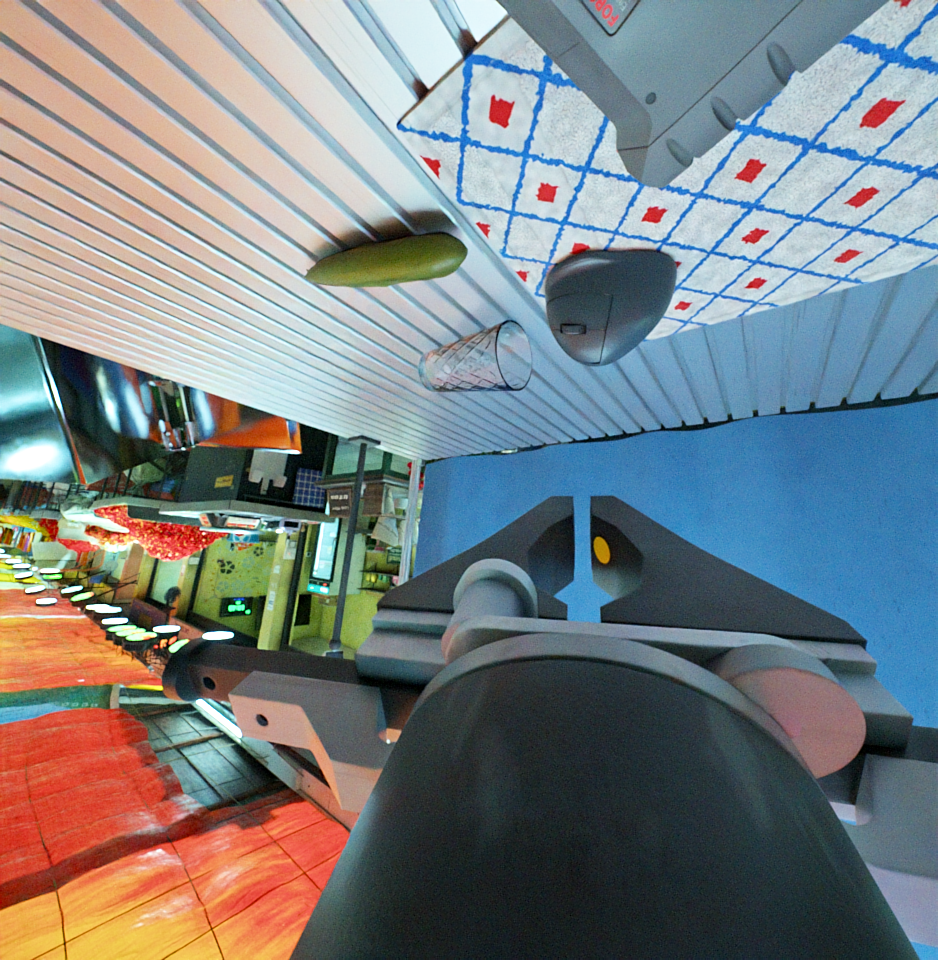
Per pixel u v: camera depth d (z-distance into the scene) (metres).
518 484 0.957
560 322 0.352
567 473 0.859
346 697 0.068
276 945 1.533
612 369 0.528
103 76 0.230
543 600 0.079
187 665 0.082
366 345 0.513
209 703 3.674
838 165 0.245
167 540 3.738
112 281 0.420
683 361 0.516
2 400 1.294
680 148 0.208
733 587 0.078
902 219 0.277
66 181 0.302
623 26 0.162
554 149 0.248
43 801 2.243
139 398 1.587
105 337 0.545
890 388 0.523
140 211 0.325
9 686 3.816
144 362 0.616
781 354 0.463
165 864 1.852
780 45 0.164
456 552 0.999
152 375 1.636
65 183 0.304
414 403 0.715
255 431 1.790
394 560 6.521
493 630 0.054
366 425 0.850
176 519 3.629
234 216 0.323
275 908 1.697
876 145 0.232
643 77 0.178
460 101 0.225
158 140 0.265
